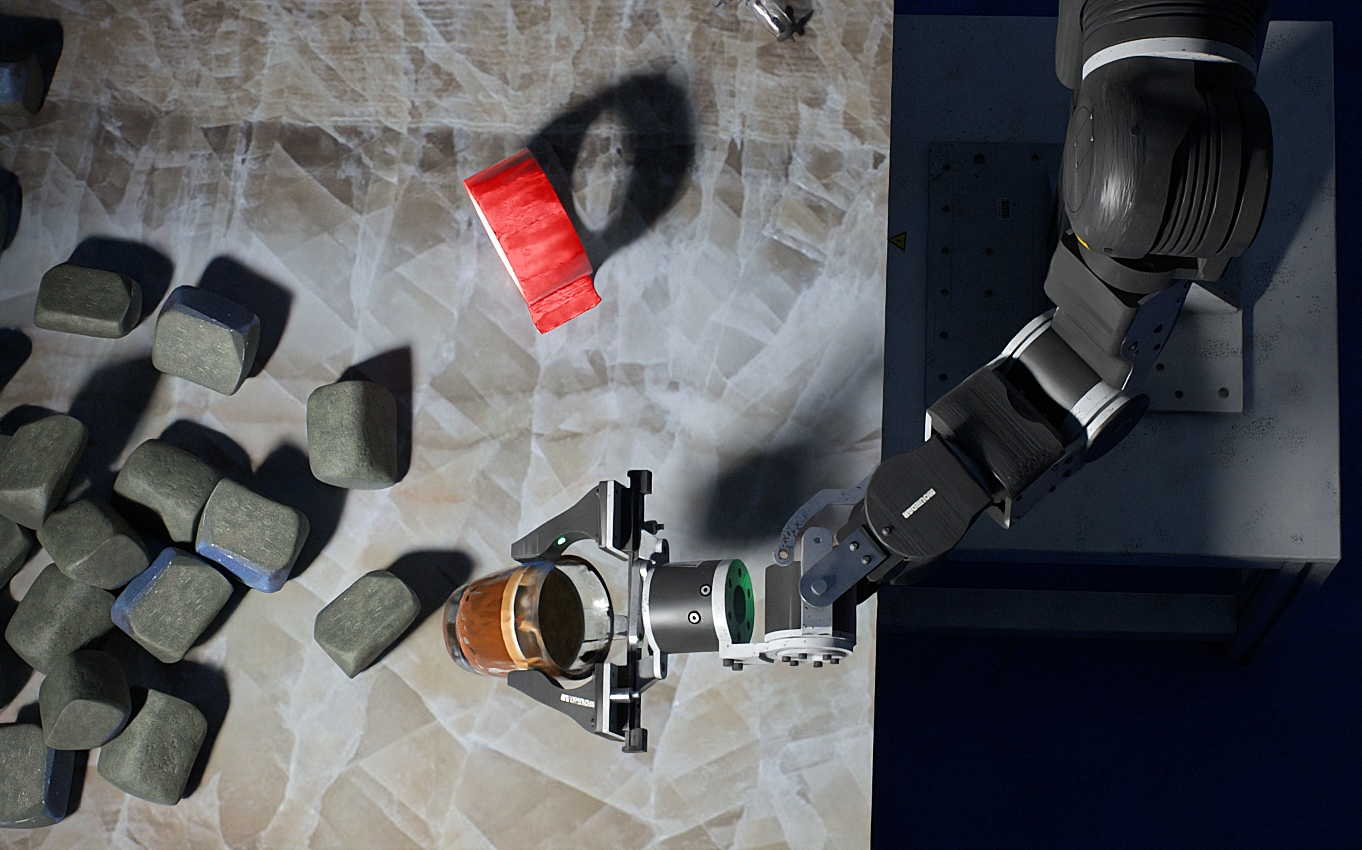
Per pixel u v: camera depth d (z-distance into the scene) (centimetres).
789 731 206.2
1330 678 280.1
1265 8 171.8
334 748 207.4
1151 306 176.3
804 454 211.0
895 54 247.3
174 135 219.3
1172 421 238.4
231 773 207.3
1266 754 278.6
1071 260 176.3
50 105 220.3
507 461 211.9
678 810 205.2
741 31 219.2
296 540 207.0
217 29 221.2
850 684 206.8
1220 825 277.2
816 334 213.2
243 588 210.6
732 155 216.8
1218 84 169.5
